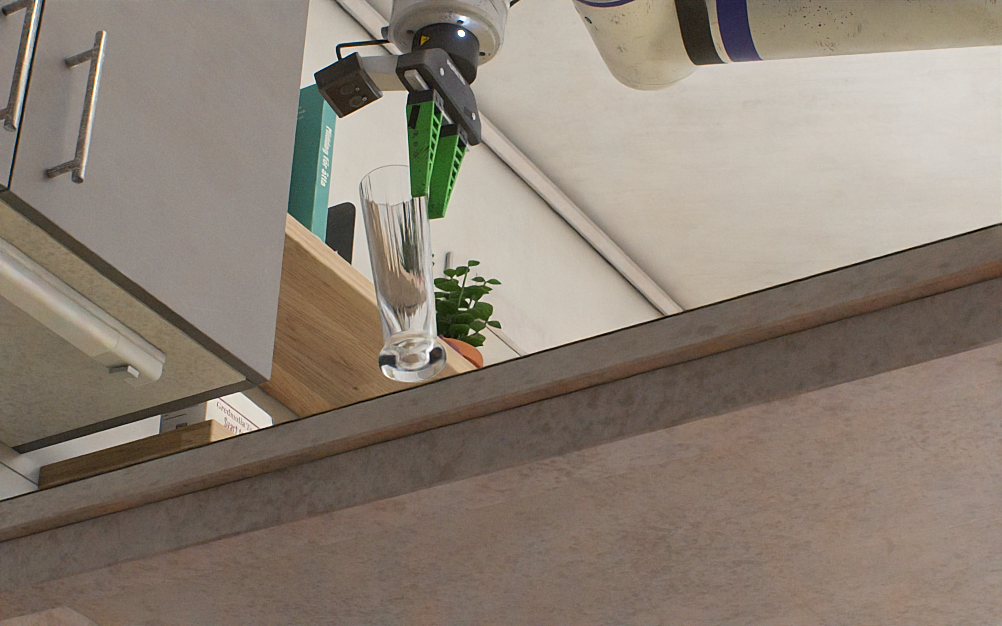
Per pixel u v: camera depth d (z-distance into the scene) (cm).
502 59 345.4
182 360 225.6
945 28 185.2
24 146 203.6
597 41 196.6
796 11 188.5
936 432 113.5
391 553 128.1
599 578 130.1
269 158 239.1
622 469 110.7
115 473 124.5
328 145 276.0
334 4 330.1
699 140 362.0
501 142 359.9
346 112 187.5
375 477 115.3
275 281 234.3
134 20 223.5
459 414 113.5
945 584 129.5
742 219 381.3
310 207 270.0
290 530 118.1
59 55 211.4
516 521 123.9
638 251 391.0
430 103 177.4
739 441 107.8
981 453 115.4
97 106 214.7
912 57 341.1
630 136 361.7
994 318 99.6
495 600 133.3
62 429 239.5
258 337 229.1
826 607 132.8
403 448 115.2
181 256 220.9
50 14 211.6
